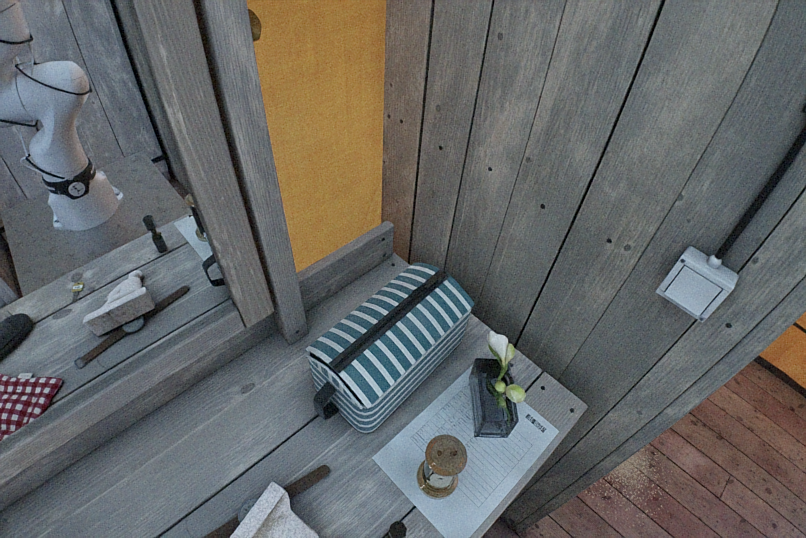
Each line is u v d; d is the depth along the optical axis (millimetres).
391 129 769
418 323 616
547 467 947
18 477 502
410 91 685
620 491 1360
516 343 822
